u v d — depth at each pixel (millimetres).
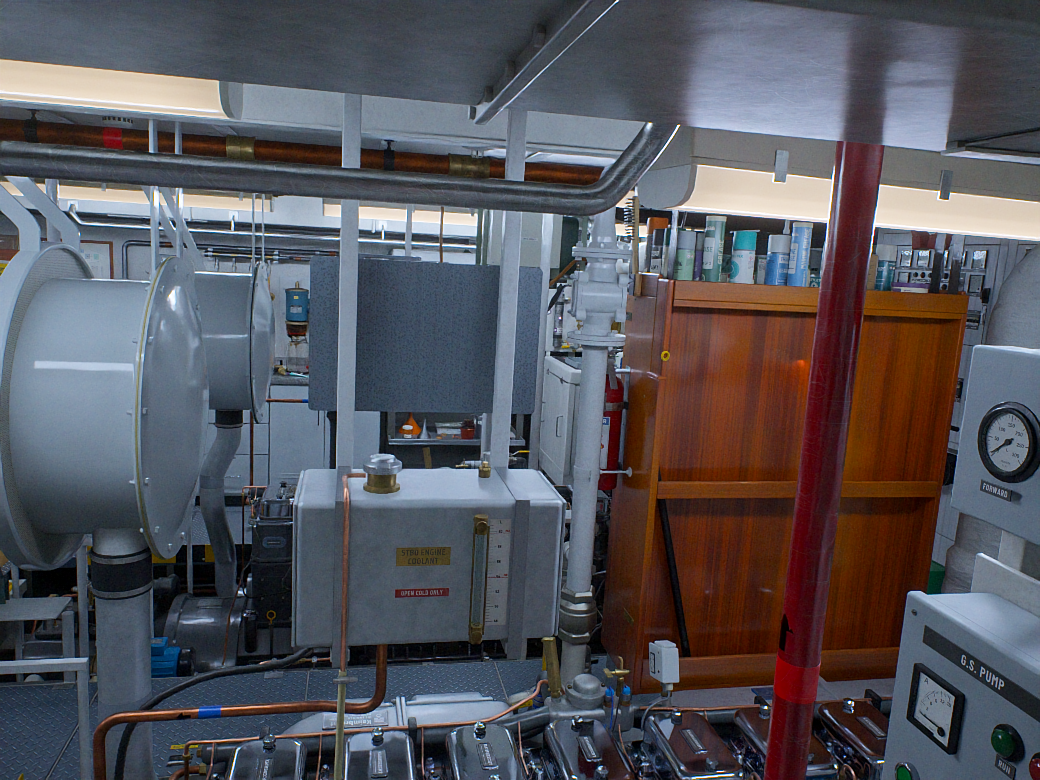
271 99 1555
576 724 2030
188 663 3294
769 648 2586
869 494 2461
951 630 748
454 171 2527
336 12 420
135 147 2344
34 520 1658
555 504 1297
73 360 1578
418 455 5934
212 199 4087
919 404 2544
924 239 2954
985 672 706
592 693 2130
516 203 720
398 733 1959
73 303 1650
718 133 1134
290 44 492
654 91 565
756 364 2407
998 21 386
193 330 1846
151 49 526
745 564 2516
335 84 603
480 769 1840
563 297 5501
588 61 491
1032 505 732
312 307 1393
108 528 1719
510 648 1320
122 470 1607
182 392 1722
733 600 2529
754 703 2266
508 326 1437
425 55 500
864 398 2501
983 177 1320
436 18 420
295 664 3730
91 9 441
